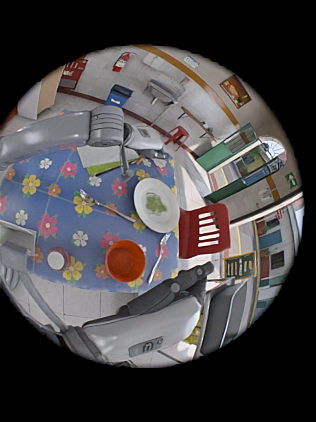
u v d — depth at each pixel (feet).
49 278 0.718
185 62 2.878
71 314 2.074
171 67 3.389
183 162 7.862
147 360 2.039
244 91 3.101
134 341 0.219
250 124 4.746
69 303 2.218
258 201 5.223
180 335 0.287
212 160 8.698
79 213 1.089
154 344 0.238
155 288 0.433
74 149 1.263
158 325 0.273
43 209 0.895
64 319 1.871
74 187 1.138
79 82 4.053
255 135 5.202
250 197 5.804
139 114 6.689
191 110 5.893
